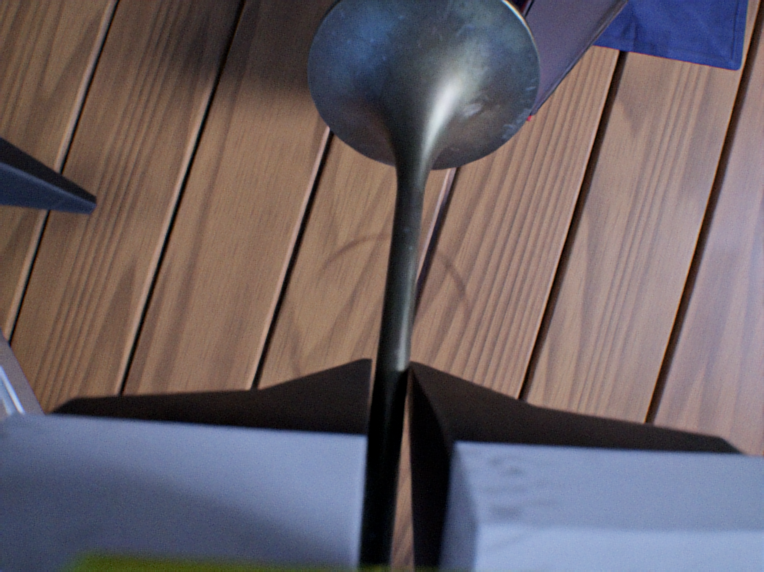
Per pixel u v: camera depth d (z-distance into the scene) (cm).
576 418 5.7
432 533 5.2
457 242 27.7
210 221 27.9
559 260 28.8
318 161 28.1
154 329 27.8
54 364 27.9
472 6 10.5
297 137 28.0
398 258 10.3
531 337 27.6
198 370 27.8
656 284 27.6
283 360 27.7
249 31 28.1
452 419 5.3
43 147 28.1
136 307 27.9
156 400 5.2
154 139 28.0
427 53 11.2
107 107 28.1
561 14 18.0
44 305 27.9
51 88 28.2
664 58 27.8
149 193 28.0
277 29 28.1
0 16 28.3
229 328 27.8
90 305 27.9
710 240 27.6
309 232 27.8
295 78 28.0
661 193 27.7
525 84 12.4
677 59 27.7
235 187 27.9
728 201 27.6
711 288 27.5
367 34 11.4
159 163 28.0
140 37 28.2
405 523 27.5
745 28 27.8
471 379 27.6
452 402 6.2
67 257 28.0
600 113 27.9
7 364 26.8
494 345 27.6
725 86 27.7
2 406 25.1
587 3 17.0
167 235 28.5
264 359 29.5
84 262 28.0
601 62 27.9
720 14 27.7
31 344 27.9
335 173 27.9
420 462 6.8
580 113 27.8
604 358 27.5
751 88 27.7
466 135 13.7
